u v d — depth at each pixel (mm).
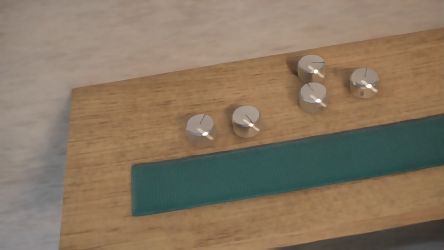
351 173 461
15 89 563
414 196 443
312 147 483
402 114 501
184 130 516
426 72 532
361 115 505
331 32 560
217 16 531
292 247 837
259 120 496
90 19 516
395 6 547
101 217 462
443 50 549
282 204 452
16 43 524
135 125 527
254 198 458
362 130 490
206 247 435
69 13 508
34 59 540
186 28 536
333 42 570
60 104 584
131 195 474
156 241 441
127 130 524
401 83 526
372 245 862
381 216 435
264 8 531
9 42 522
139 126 525
